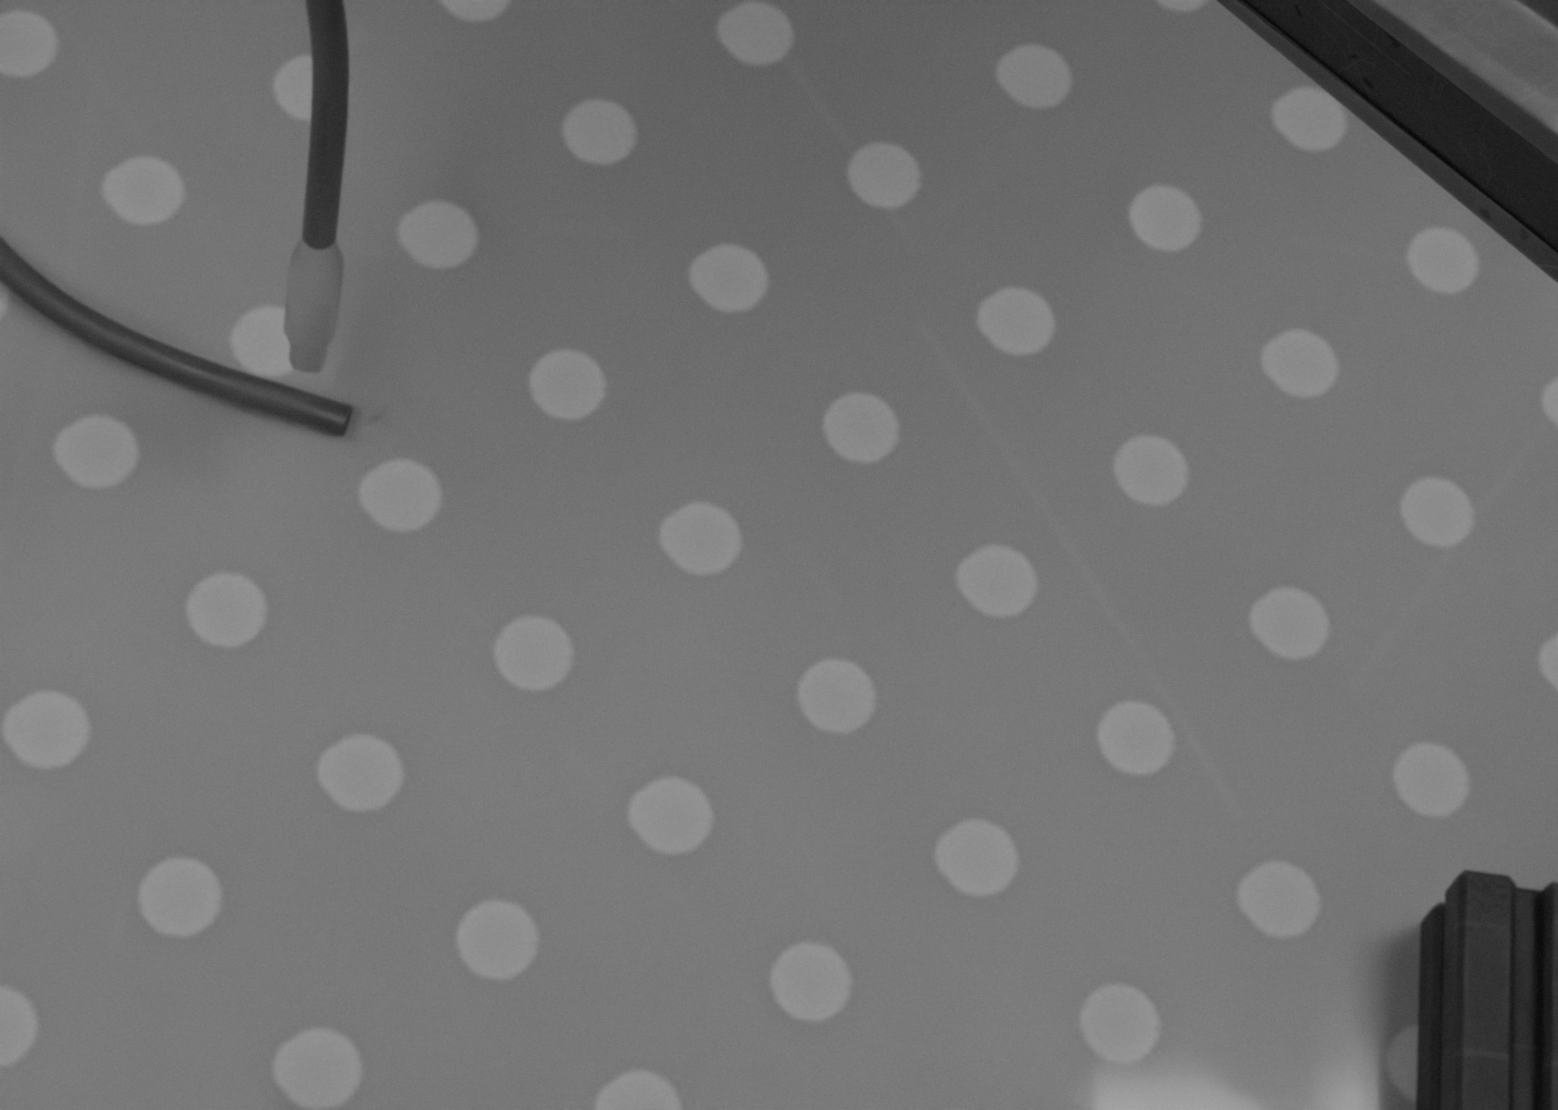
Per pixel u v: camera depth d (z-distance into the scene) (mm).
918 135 939
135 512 873
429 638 870
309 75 923
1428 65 436
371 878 846
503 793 858
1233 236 940
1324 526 911
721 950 850
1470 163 441
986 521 900
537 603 877
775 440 901
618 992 843
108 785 846
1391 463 921
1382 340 934
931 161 937
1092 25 958
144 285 895
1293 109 956
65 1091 818
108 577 866
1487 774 892
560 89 931
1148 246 935
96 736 850
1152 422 916
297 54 925
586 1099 833
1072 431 913
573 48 936
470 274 908
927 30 951
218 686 859
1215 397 921
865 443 904
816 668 880
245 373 883
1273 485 914
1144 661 891
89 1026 824
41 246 896
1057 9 959
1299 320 933
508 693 867
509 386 898
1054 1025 853
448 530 881
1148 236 936
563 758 863
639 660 875
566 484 890
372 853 848
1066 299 926
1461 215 951
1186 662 893
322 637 867
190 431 882
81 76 915
